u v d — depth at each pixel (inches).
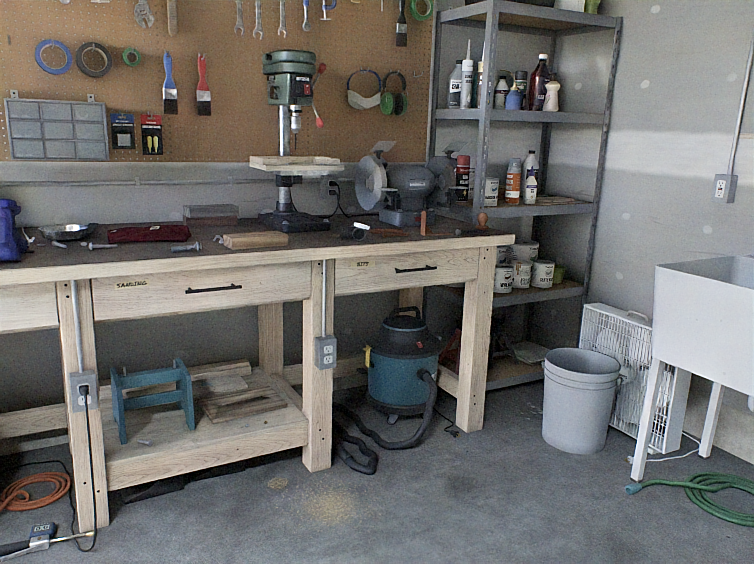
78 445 76.92
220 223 97.61
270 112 103.39
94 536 74.51
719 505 88.97
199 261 75.93
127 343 102.06
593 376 98.31
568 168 130.41
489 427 110.65
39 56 84.73
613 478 95.99
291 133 105.95
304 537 79.99
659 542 81.61
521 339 145.10
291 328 115.76
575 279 131.52
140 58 90.70
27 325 71.08
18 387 95.85
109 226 94.05
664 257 112.37
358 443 101.77
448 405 118.74
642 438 93.06
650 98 111.99
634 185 116.54
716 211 103.13
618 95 117.90
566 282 129.68
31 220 91.38
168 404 96.52
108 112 91.96
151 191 98.29
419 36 113.21
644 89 112.90
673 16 106.81
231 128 100.96
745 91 96.77
